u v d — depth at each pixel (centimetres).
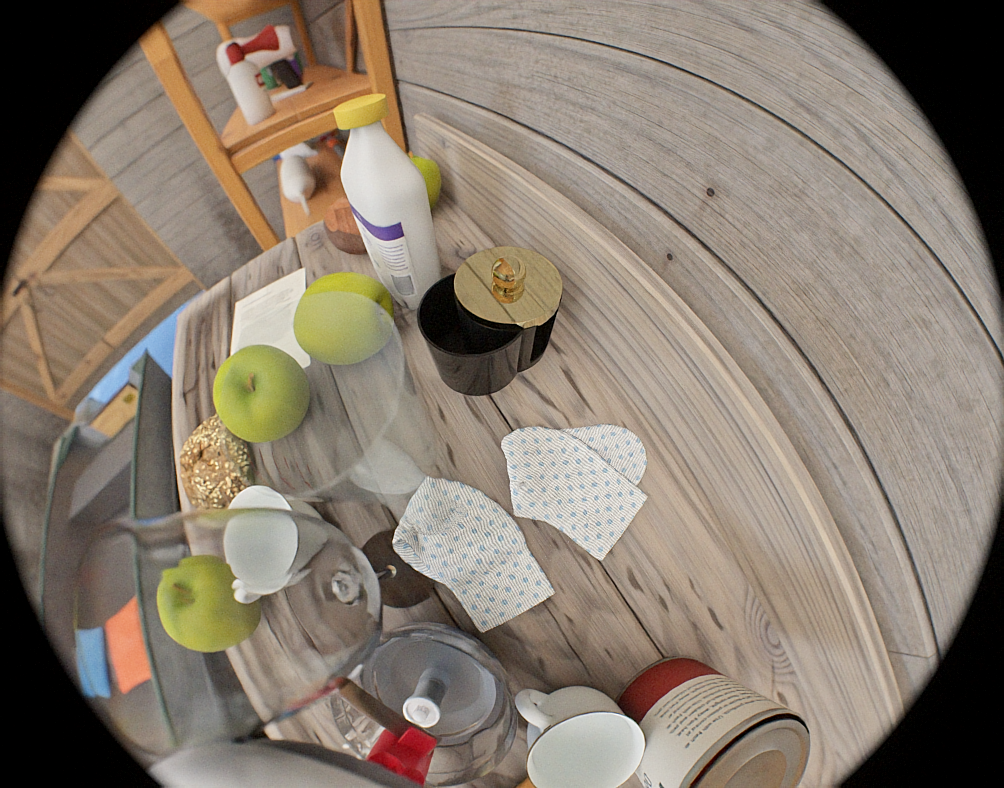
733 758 7.5
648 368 24.7
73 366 102.2
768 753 7.1
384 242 24.0
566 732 16.9
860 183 6.5
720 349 18.1
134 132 54.7
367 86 39.1
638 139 16.4
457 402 29.5
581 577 23.5
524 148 27.2
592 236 22.2
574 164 23.3
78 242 66.7
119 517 106.4
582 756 14.7
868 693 8.3
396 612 22.1
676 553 23.9
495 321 22.8
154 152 69.9
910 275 6.2
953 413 5.7
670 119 13.3
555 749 15.6
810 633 14.9
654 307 20.6
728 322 19.0
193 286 149.7
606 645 20.9
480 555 22.6
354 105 15.0
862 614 10.2
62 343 87.2
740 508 20.5
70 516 77.8
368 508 25.5
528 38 16.1
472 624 21.9
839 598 11.9
